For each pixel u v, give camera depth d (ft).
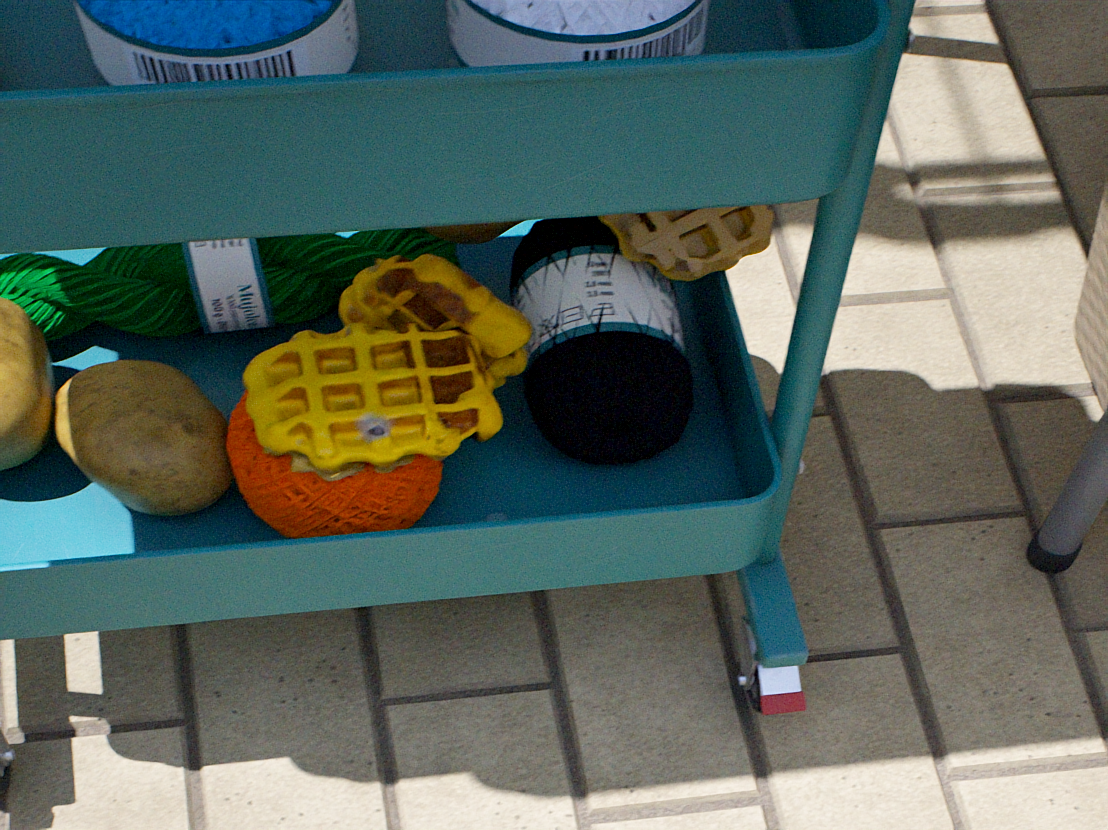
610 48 1.862
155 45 1.791
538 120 1.790
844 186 2.121
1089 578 3.414
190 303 2.875
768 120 1.841
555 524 2.573
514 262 2.878
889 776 3.186
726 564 2.790
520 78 1.723
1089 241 3.828
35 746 3.087
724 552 2.750
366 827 3.065
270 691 3.169
